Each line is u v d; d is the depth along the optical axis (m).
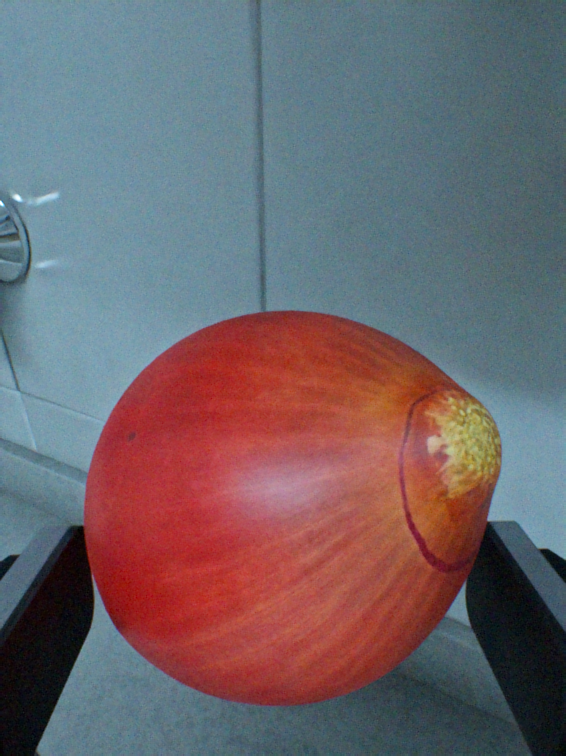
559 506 0.248
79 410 0.381
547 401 0.227
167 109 0.243
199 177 0.252
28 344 0.372
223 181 0.248
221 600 0.076
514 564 0.091
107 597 0.090
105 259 0.303
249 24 0.211
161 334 0.311
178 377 0.088
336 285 0.246
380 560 0.075
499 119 0.188
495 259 0.210
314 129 0.218
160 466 0.081
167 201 0.266
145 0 0.225
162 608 0.080
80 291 0.324
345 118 0.211
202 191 0.255
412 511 0.075
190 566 0.077
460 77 0.188
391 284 0.234
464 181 0.202
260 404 0.080
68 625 0.098
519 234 0.202
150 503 0.080
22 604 0.082
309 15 0.200
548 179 0.190
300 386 0.081
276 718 0.313
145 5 0.226
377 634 0.080
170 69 0.234
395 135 0.206
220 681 0.083
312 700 0.088
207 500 0.077
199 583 0.076
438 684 0.322
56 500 0.426
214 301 0.282
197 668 0.082
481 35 0.180
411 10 0.185
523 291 0.211
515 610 0.088
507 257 0.208
